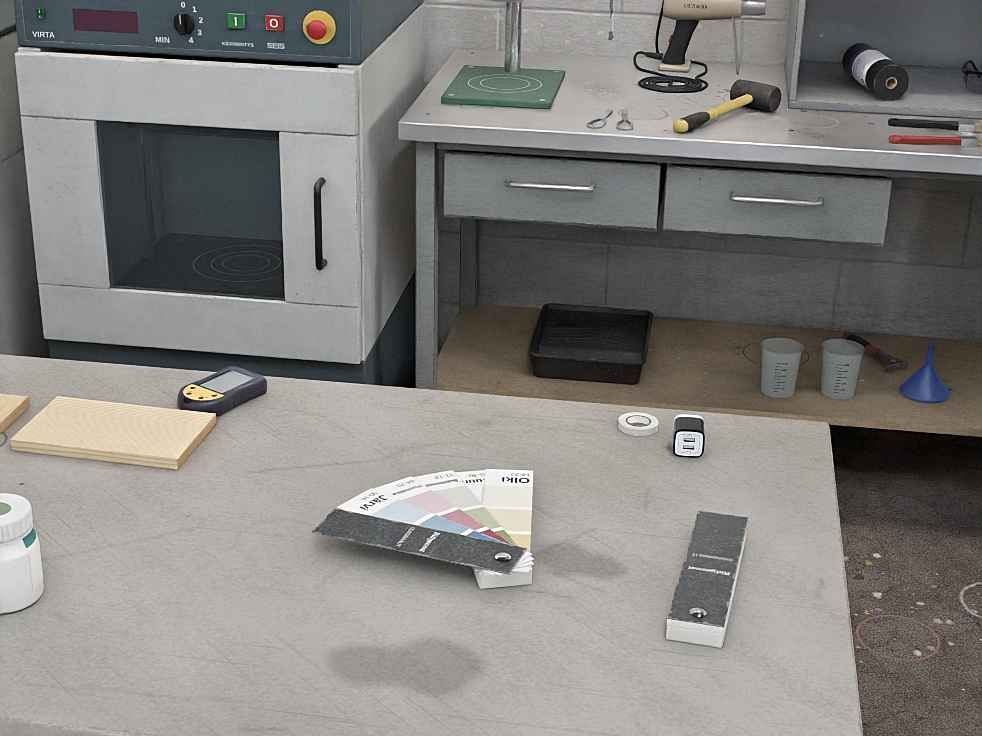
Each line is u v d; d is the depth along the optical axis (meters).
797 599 1.507
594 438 1.816
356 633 1.439
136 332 3.487
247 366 3.513
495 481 1.675
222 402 1.845
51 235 3.423
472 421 1.851
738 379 3.734
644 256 4.101
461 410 1.878
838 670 1.400
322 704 1.339
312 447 1.781
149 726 1.307
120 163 3.788
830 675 1.393
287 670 1.384
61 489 1.679
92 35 3.256
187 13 3.203
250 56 3.223
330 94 3.198
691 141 3.185
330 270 3.355
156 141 4.022
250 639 1.427
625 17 3.860
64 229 3.412
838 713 1.342
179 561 1.549
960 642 3.140
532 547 1.587
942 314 4.041
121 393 1.903
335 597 1.494
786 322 4.114
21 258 3.651
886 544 3.490
